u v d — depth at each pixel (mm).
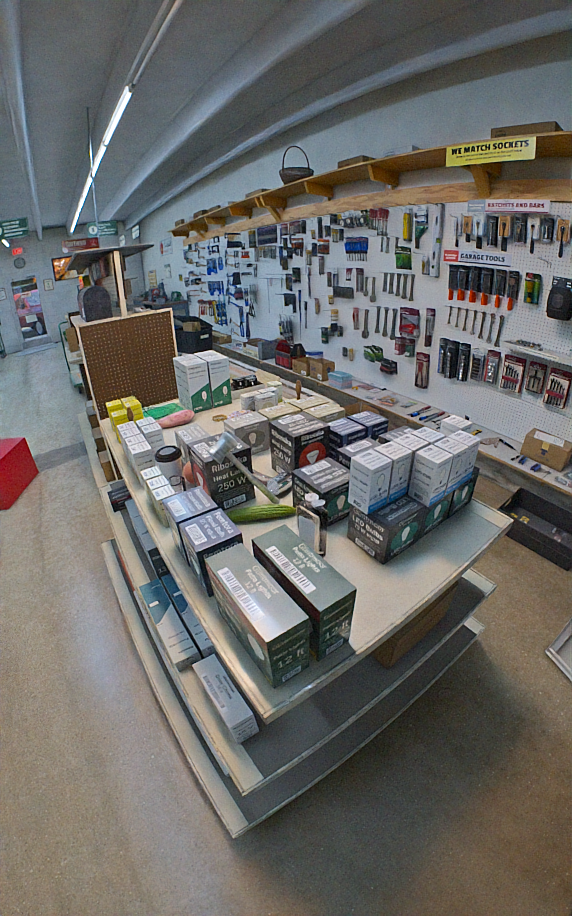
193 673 870
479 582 1134
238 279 4993
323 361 3874
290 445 1002
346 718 767
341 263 3428
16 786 816
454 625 993
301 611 498
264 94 2510
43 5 988
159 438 1164
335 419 1257
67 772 903
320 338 4117
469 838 754
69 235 7742
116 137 3059
